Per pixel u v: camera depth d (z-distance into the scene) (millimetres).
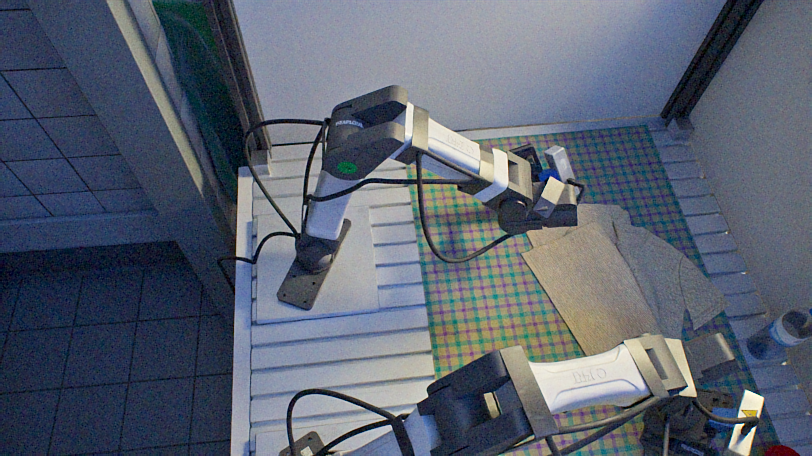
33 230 1752
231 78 1066
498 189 844
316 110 1223
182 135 1189
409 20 1054
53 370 1851
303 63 1110
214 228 1427
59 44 923
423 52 1123
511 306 1118
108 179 1614
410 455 695
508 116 1315
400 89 785
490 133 1332
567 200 897
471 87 1221
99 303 1968
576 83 1250
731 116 1183
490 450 628
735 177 1187
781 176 1060
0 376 1837
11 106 1351
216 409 1804
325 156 791
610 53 1186
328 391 766
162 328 1930
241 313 1100
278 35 1047
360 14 1030
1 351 1877
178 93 1209
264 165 1228
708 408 819
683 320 1113
